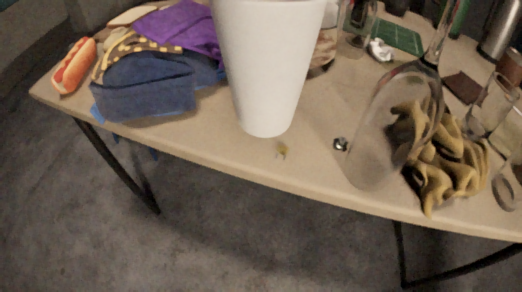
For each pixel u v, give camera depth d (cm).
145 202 81.4
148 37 22.1
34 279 63.4
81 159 111.1
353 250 81.7
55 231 82.1
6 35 143.6
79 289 66.4
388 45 39.8
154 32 22.5
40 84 34.7
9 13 135.7
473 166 18.6
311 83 30.4
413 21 53.4
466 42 50.0
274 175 21.6
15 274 61.4
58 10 209.1
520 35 120.5
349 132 24.8
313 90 29.4
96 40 42.6
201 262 80.4
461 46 46.5
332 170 21.7
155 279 74.6
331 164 22.1
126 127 25.8
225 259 81.5
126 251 81.0
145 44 24.2
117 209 93.3
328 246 83.7
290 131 24.9
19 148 116.1
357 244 83.2
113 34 33.6
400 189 19.9
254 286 74.6
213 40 24.7
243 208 95.6
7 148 116.0
